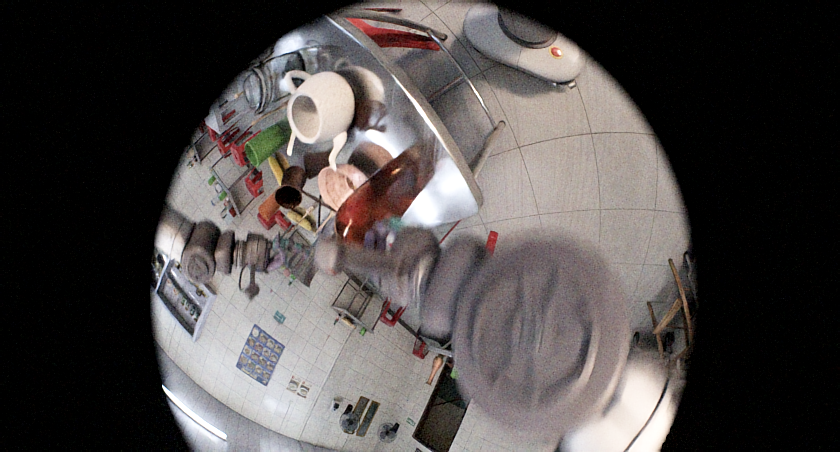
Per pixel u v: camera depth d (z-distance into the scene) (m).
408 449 3.156
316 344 2.787
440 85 0.544
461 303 0.061
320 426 2.641
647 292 0.628
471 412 3.003
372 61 0.126
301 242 2.544
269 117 0.228
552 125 0.469
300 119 0.189
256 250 0.169
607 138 0.327
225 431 0.985
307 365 2.641
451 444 2.797
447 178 0.269
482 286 0.056
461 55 0.375
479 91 0.507
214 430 0.775
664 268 0.420
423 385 4.005
